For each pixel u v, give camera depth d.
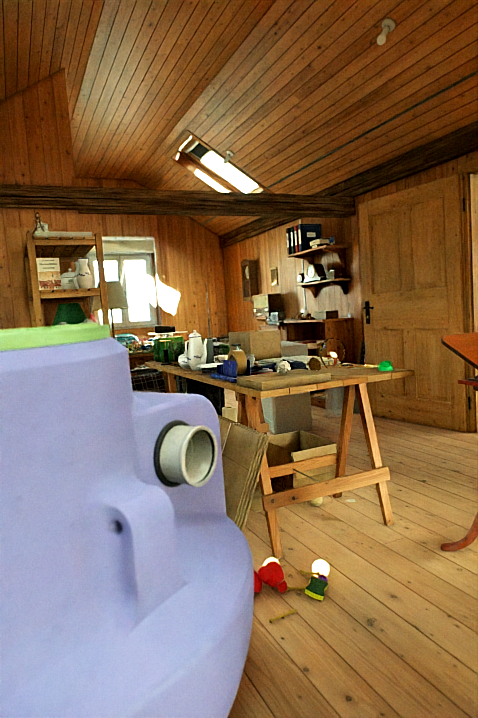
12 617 0.695
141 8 3.377
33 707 0.659
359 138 4.326
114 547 0.802
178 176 6.658
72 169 3.905
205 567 0.961
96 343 0.878
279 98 4.308
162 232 7.679
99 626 0.768
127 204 4.051
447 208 3.861
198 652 0.784
